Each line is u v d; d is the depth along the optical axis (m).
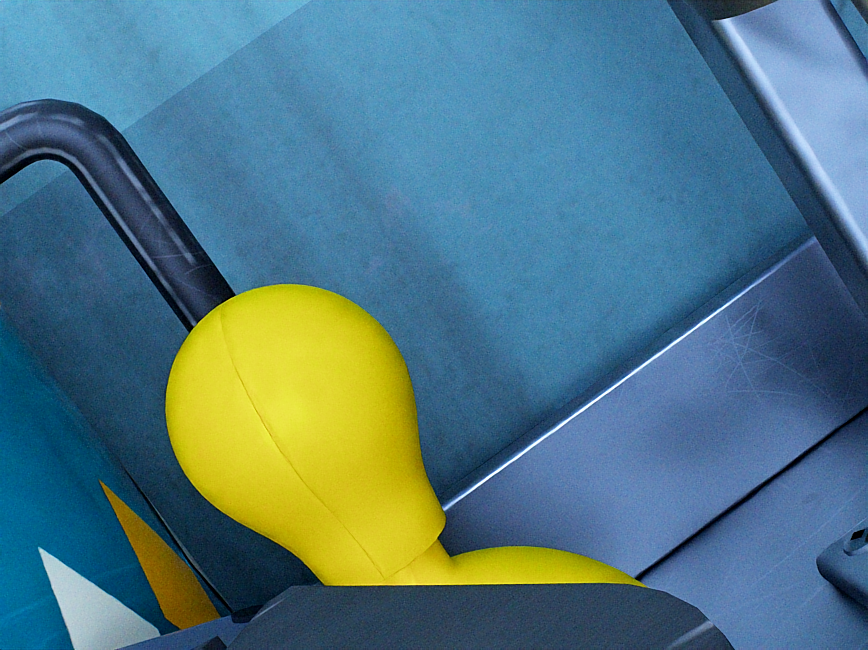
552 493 0.654
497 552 0.466
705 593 0.627
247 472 0.427
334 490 0.430
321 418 0.424
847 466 0.644
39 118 0.512
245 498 0.431
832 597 0.576
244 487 0.429
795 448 0.669
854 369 0.669
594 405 0.652
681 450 0.661
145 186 0.520
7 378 0.512
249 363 0.426
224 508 0.440
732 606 0.609
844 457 0.651
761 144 0.549
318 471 0.427
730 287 0.664
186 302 0.526
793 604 0.587
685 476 0.663
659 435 0.659
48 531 0.504
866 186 0.534
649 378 0.655
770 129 0.533
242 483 0.429
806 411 0.668
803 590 0.591
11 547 0.496
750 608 0.601
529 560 0.460
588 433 0.653
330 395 0.425
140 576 0.522
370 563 0.443
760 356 0.662
